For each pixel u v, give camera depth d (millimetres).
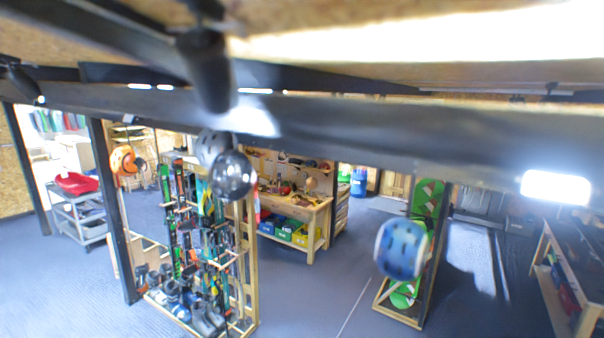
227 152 1283
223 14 585
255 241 2601
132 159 2142
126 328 2853
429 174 1033
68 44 1178
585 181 501
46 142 8564
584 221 4196
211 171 1250
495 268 3982
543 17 448
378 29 582
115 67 1638
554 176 523
